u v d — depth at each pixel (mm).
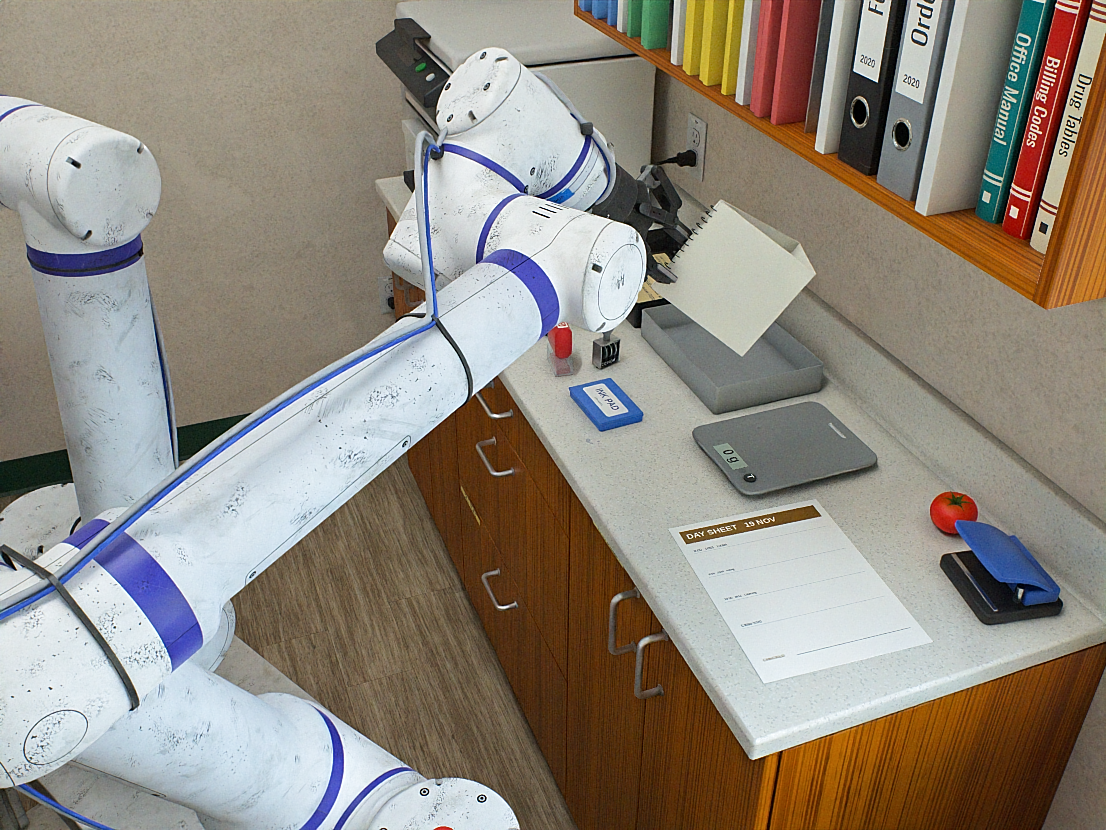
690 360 1707
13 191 1142
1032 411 1376
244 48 2600
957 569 1356
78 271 1165
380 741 2272
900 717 1231
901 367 1594
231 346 2983
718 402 1656
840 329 1707
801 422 1621
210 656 1473
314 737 1121
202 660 1463
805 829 1282
